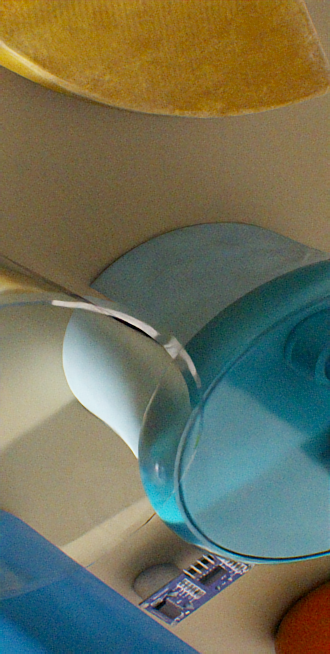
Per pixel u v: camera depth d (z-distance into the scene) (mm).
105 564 382
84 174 308
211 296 290
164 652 265
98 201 314
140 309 305
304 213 349
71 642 269
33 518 357
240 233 324
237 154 327
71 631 273
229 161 327
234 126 322
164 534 387
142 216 322
